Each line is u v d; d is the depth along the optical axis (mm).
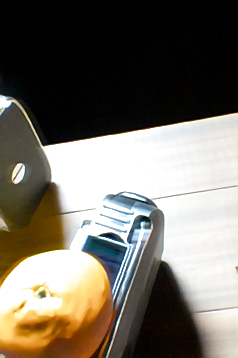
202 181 354
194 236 325
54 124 1425
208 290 300
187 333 285
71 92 1509
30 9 1836
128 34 1662
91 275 174
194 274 307
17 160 300
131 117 1401
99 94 1485
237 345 278
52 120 1437
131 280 211
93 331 166
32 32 1742
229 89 1419
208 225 329
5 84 1574
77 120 1423
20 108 285
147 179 362
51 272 167
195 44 1575
